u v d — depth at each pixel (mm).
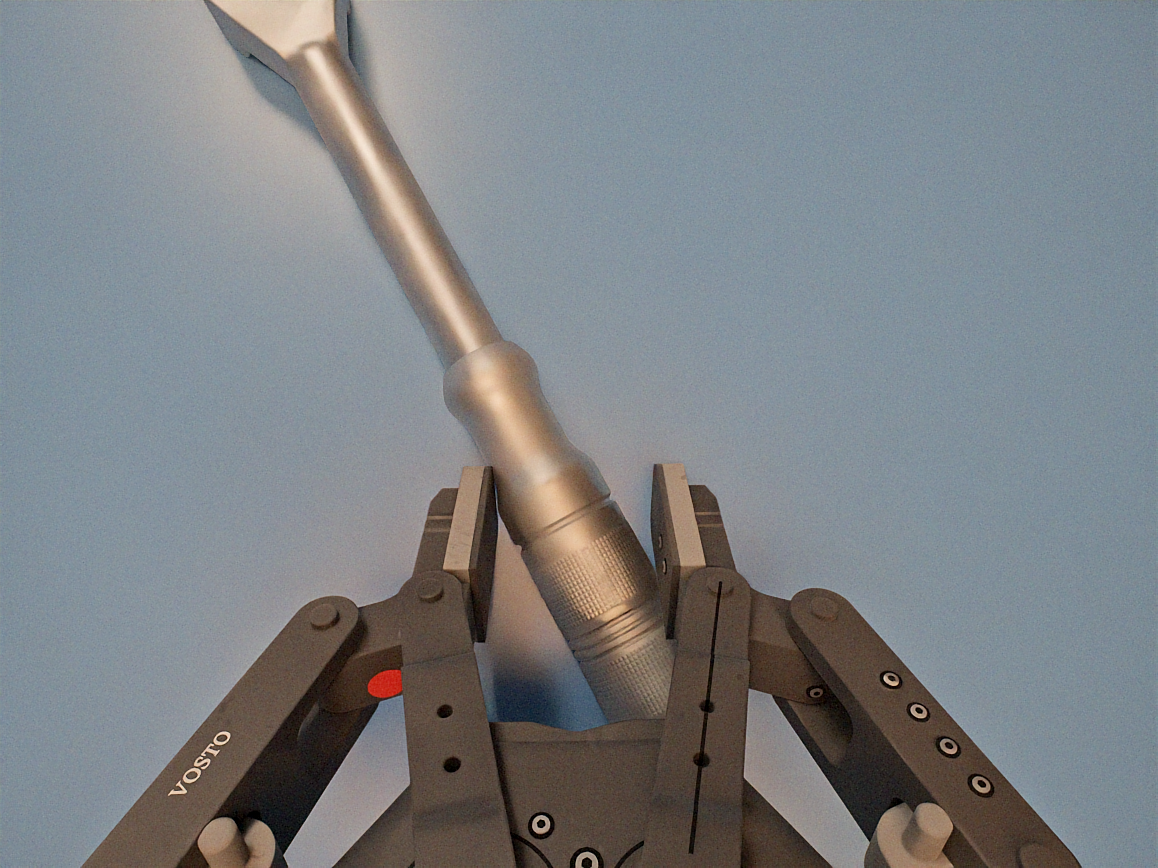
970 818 101
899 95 218
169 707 176
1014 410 204
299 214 199
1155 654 195
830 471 197
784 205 209
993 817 101
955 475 199
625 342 199
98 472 184
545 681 183
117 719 175
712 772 101
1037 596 195
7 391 186
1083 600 196
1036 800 186
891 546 195
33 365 188
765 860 97
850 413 200
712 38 217
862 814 122
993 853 97
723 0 219
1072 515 200
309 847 173
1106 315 210
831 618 130
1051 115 220
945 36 223
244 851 102
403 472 190
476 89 209
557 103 210
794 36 219
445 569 143
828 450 198
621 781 106
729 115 213
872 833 120
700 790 99
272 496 186
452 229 202
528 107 209
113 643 178
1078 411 205
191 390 189
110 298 192
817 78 217
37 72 201
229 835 99
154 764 174
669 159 209
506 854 90
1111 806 187
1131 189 218
